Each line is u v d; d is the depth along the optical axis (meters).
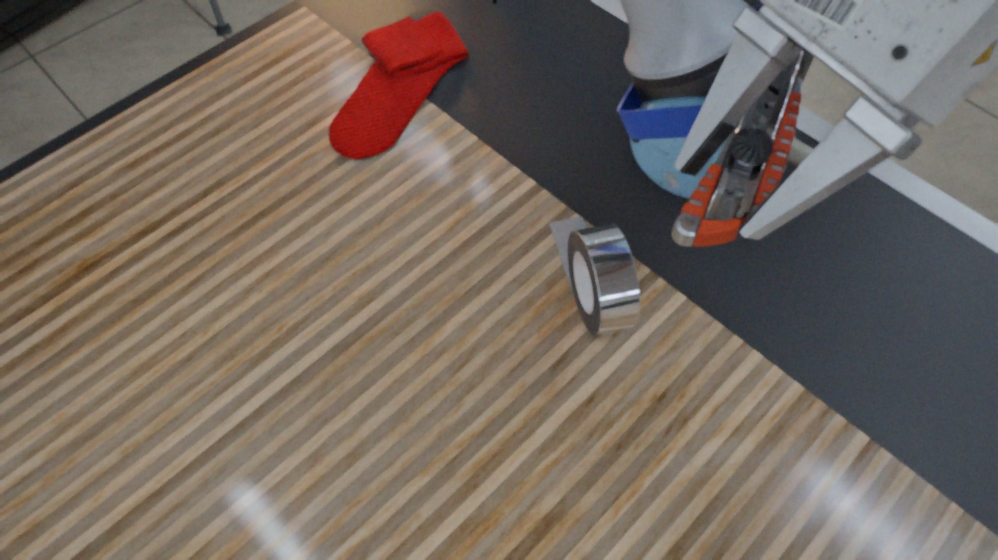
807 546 0.528
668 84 0.495
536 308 0.632
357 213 0.684
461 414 0.581
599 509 0.542
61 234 0.672
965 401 0.589
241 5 2.023
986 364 0.606
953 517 0.539
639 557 0.525
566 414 0.581
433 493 0.548
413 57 0.774
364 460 0.562
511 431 0.574
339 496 0.547
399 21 0.809
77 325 0.622
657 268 0.656
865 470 0.557
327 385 0.594
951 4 0.276
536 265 0.655
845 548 0.527
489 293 0.639
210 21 1.989
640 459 0.562
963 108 1.823
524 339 0.616
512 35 0.817
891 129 0.309
